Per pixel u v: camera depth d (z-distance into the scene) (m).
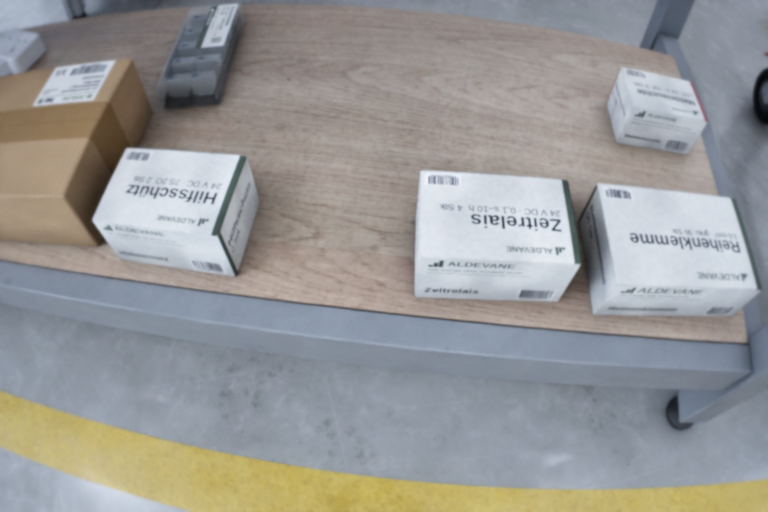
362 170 0.551
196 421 0.615
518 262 0.426
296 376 0.650
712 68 0.994
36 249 0.495
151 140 0.569
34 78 0.505
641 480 0.591
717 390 0.517
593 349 0.463
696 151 0.590
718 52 1.031
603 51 0.672
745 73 1.003
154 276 0.485
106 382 0.630
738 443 0.608
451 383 0.652
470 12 1.018
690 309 0.467
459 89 0.615
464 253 0.425
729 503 0.567
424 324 0.472
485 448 0.613
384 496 0.583
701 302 0.454
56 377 0.627
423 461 0.605
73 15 1.001
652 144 0.578
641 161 0.574
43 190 0.423
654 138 0.569
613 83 0.639
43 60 0.657
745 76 0.997
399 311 0.477
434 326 0.471
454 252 0.426
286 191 0.536
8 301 0.513
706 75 0.978
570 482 0.592
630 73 0.559
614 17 1.051
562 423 0.629
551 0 1.063
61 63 0.650
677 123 0.543
